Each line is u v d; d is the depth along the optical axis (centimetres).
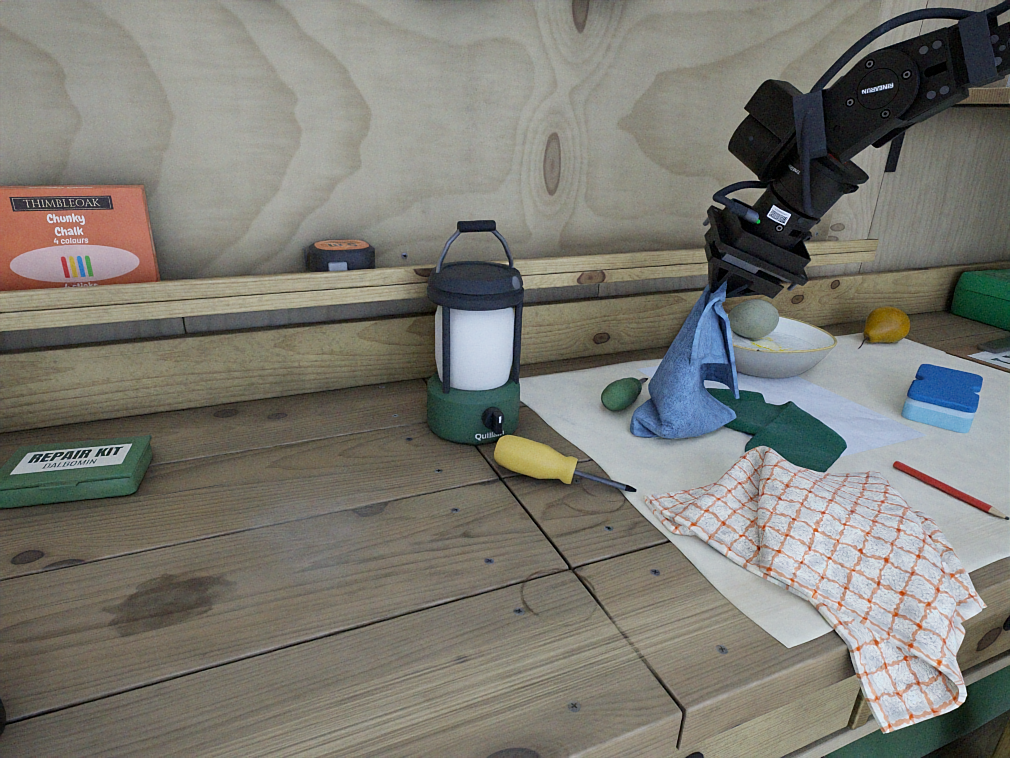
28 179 61.8
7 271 59.3
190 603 45.9
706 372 76.6
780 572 48.4
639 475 64.3
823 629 45.3
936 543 50.5
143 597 46.3
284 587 47.7
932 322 119.5
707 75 87.6
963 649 61.7
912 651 43.2
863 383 89.6
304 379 79.6
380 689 39.5
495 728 37.3
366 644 42.9
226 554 51.0
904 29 100.2
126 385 71.5
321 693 39.1
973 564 52.7
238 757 35.1
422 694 39.3
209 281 63.0
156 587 47.3
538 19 75.7
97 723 36.8
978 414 80.9
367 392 81.5
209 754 35.2
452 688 39.8
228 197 69.4
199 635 43.1
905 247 119.4
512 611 46.1
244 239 71.6
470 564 50.9
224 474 62.2
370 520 55.9
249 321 76.4
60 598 45.9
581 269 79.8
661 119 87.2
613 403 75.4
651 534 55.3
